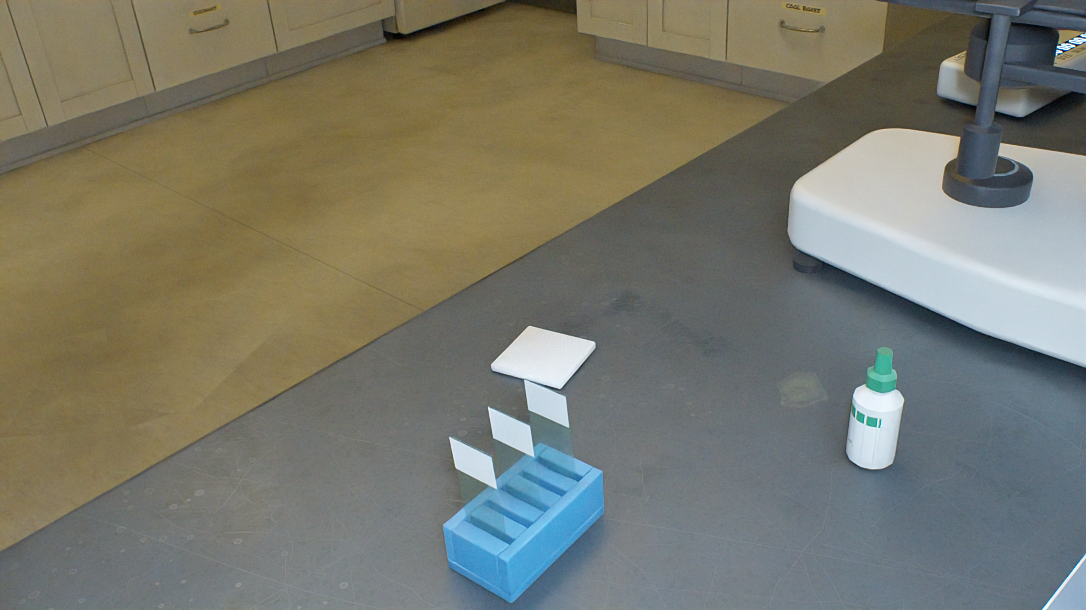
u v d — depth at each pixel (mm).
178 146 3061
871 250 659
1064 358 584
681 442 556
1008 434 546
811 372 605
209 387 1962
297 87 3466
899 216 657
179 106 3325
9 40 2787
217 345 2090
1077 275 582
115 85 3052
